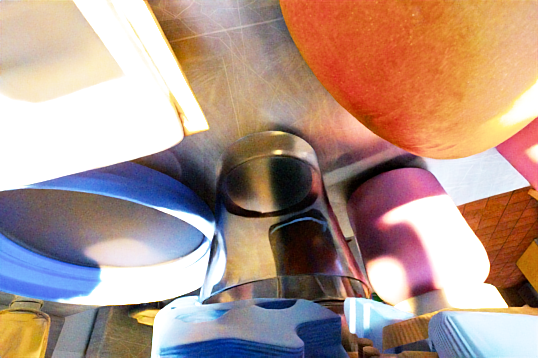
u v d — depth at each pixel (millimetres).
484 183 241
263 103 156
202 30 124
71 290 258
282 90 151
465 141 119
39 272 242
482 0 76
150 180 172
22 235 220
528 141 146
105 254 253
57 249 239
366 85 98
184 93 107
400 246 173
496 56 86
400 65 89
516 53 86
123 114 113
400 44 84
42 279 244
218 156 183
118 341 429
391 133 119
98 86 115
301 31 93
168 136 106
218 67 138
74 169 113
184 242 253
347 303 101
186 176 194
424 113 103
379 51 87
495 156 214
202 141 172
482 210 2124
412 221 178
